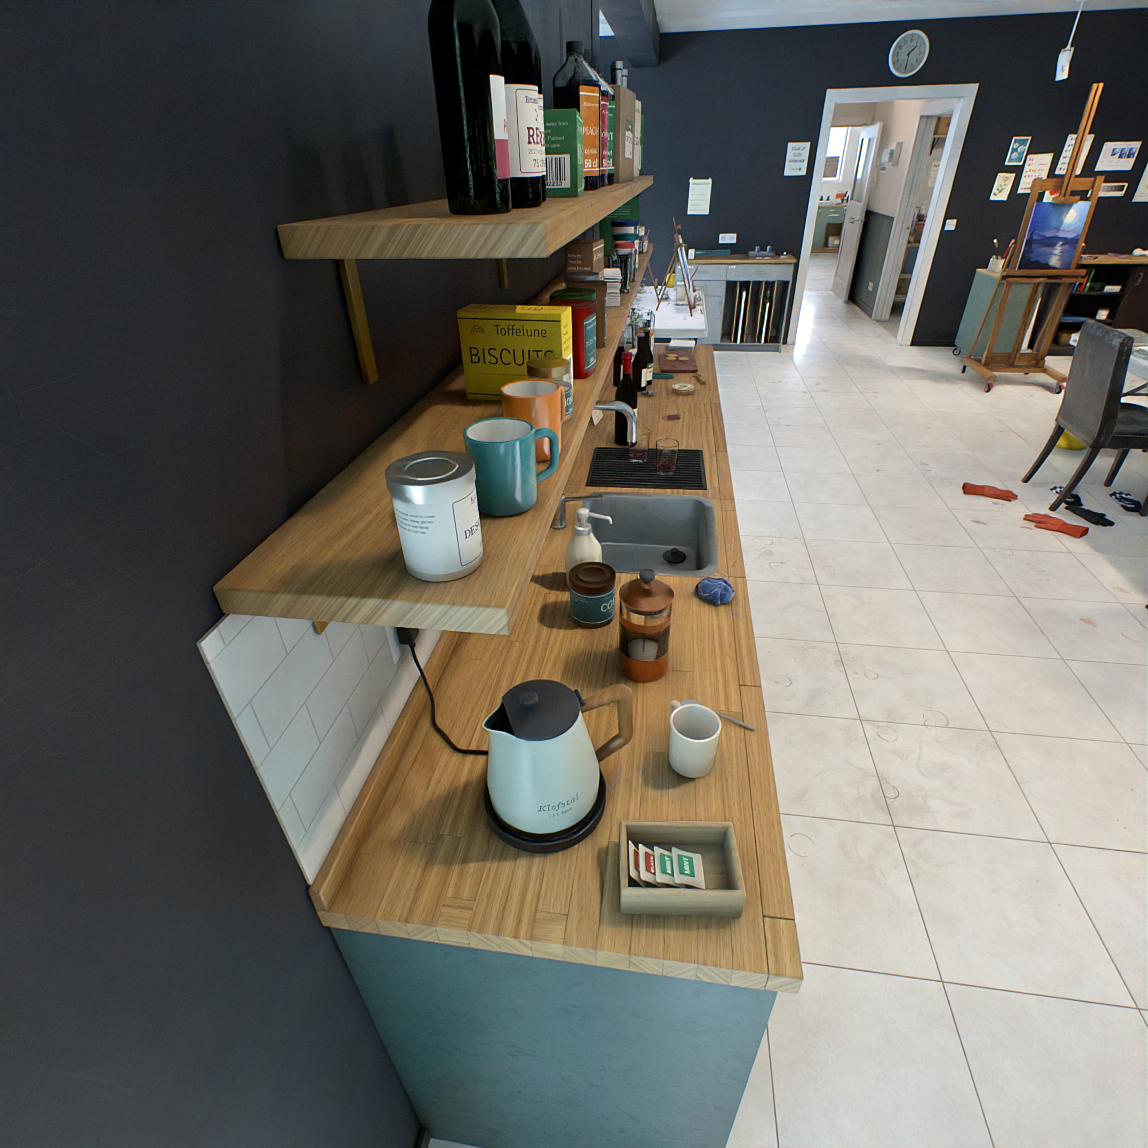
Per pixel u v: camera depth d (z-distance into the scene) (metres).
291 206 0.677
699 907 0.784
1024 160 5.753
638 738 1.044
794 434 4.660
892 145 7.341
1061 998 1.521
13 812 0.420
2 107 0.386
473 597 0.565
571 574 1.273
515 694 0.858
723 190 6.215
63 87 0.423
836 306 8.624
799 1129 1.325
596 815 0.896
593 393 1.067
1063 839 1.871
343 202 0.780
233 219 0.591
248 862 0.674
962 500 3.716
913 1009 1.507
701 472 1.919
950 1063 1.416
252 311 0.625
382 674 0.962
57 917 0.456
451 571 0.582
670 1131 1.096
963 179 5.894
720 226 6.388
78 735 0.464
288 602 0.584
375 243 0.643
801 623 2.766
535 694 0.829
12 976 0.426
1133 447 3.307
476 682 1.165
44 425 0.424
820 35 5.485
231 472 0.609
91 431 0.459
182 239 0.532
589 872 0.848
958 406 5.100
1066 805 1.968
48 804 0.444
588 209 0.879
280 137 0.652
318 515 0.706
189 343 0.547
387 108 0.879
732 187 6.190
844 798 2.007
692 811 0.924
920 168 6.925
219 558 0.600
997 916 1.686
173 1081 0.583
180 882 0.576
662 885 0.817
